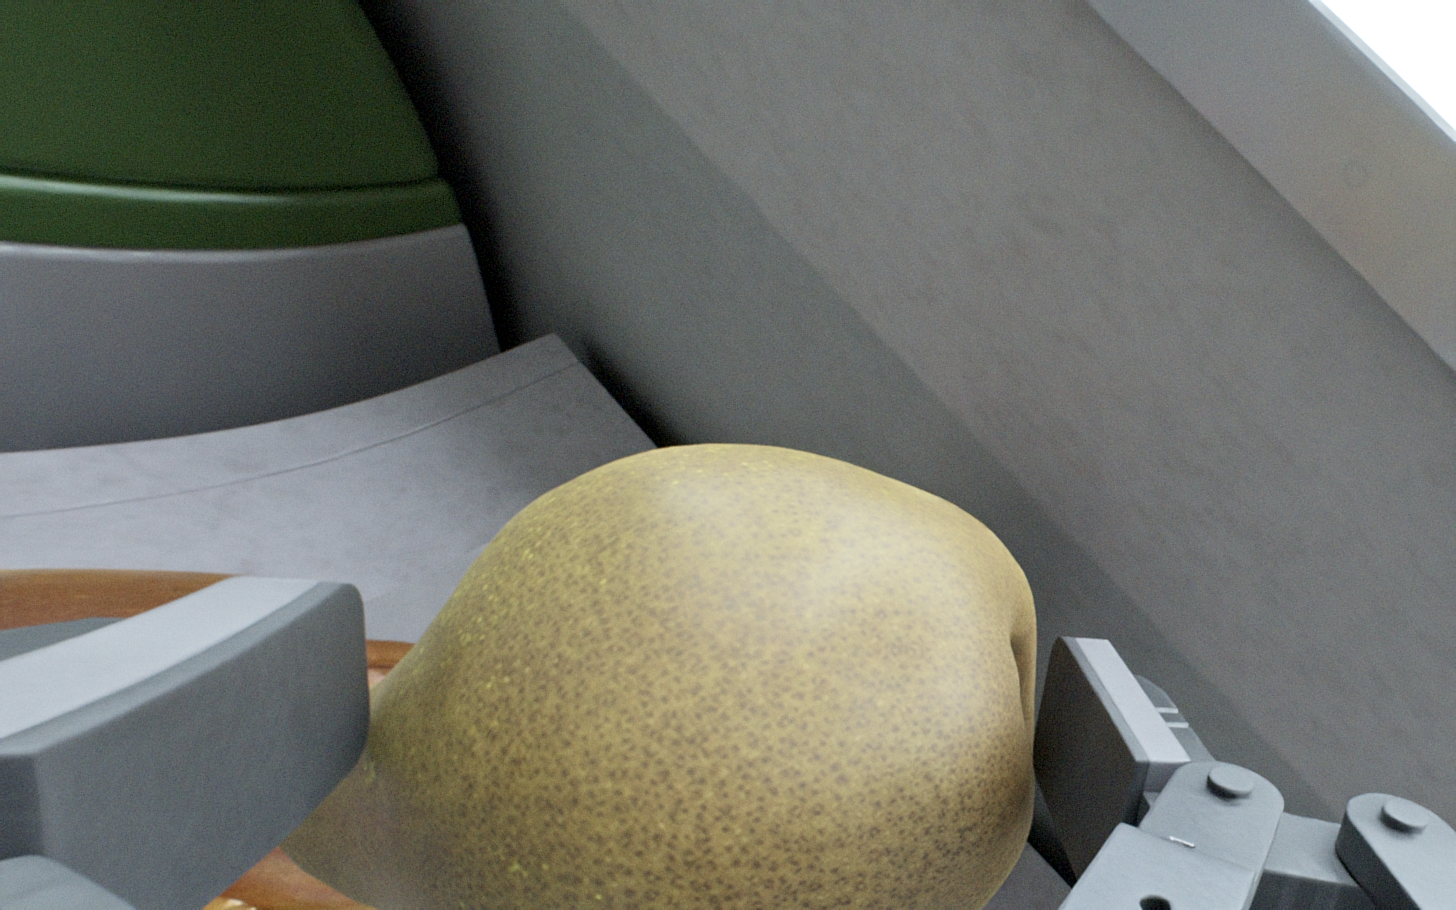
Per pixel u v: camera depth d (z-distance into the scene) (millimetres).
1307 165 158
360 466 340
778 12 226
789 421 336
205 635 88
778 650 103
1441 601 205
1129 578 268
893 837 108
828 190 252
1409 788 245
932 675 111
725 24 240
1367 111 147
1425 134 144
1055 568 287
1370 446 194
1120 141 189
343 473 337
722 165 275
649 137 290
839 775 104
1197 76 161
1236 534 232
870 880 109
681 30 252
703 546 105
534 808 95
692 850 98
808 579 107
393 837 104
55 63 306
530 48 303
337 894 256
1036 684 334
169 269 344
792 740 102
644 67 271
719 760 98
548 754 95
